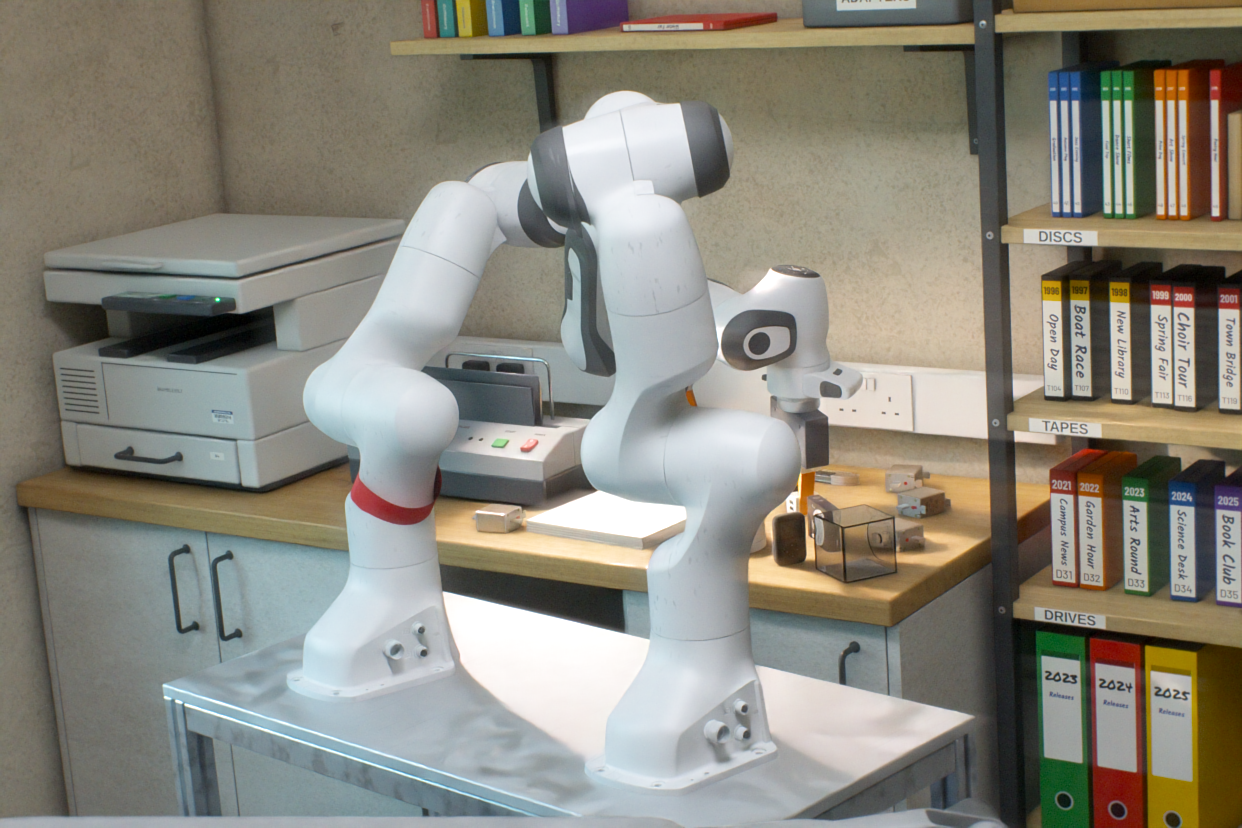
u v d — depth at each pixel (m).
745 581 2.496
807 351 3.141
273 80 4.008
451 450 3.446
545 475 3.359
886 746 2.516
